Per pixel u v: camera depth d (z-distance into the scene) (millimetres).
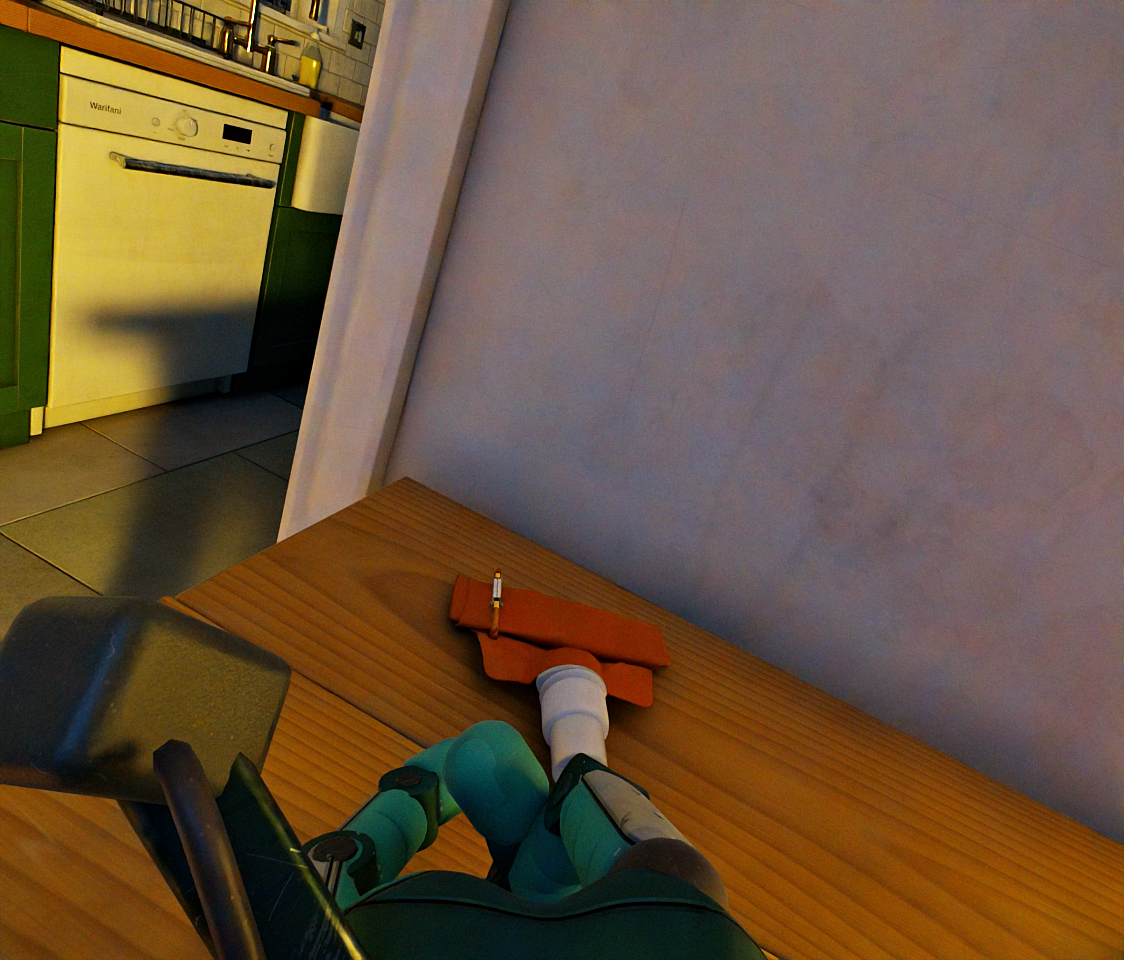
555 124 380
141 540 1434
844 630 410
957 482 367
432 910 89
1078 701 379
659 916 90
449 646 324
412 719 277
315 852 155
